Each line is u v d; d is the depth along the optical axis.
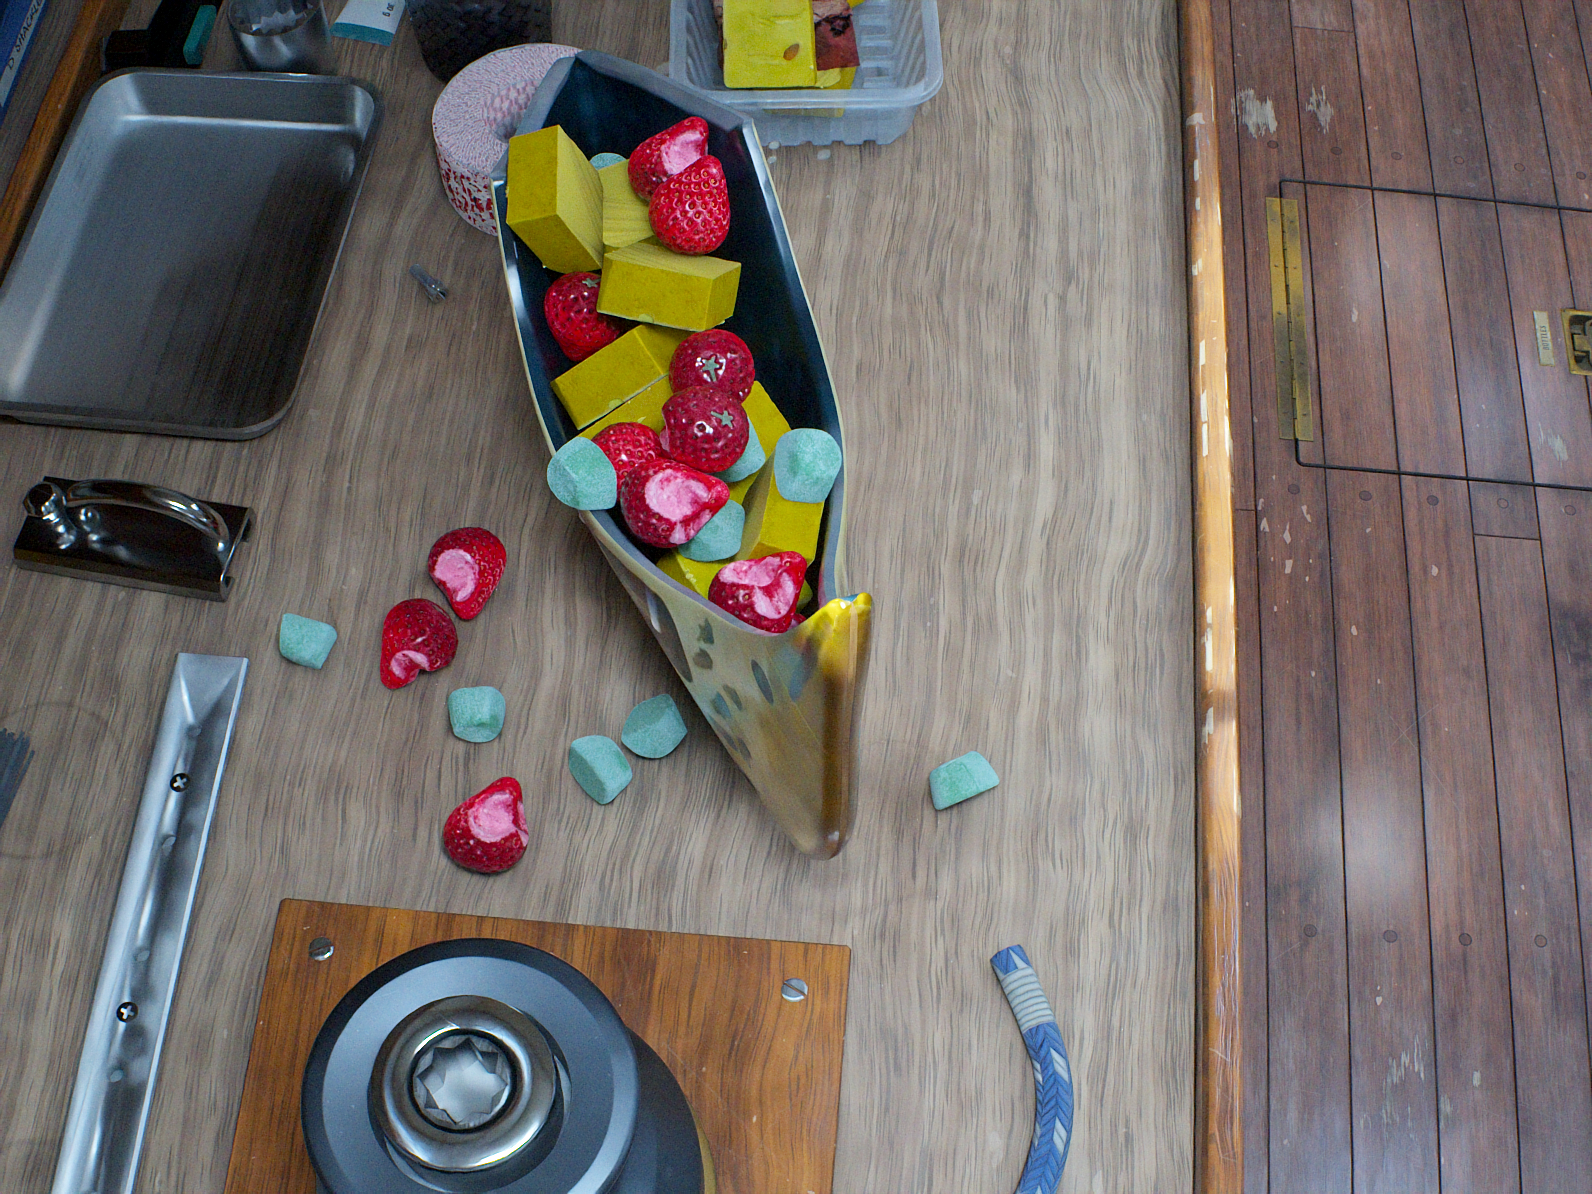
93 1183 0.736
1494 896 1.758
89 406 0.921
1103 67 1.033
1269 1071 1.680
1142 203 0.988
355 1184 0.593
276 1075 0.747
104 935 0.796
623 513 0.738
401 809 0.825
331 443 0.913
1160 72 1.032
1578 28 2.298
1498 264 2.112
